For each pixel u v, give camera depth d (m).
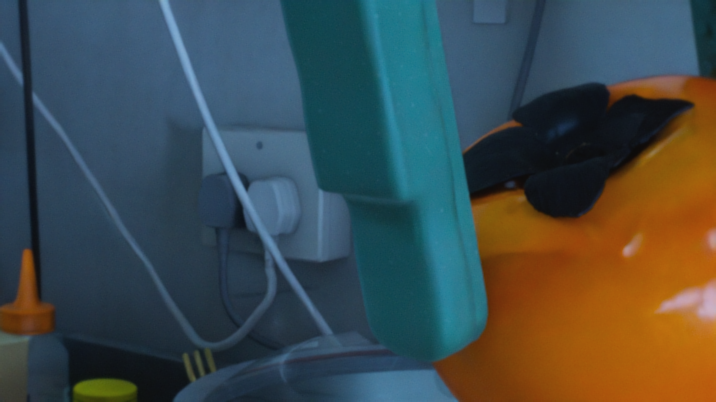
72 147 1.119
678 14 0.861
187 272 1.110
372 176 0.223
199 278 1.103
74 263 1.182
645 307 0.224
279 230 0.985
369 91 0.218
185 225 1.107
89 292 1.175
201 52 1.083
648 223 0.228
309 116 0.231
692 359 0.226
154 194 1.123
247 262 1.074
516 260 0.235
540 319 0.230
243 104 1.063
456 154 0.226
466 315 0.230
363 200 0.232
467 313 0.230
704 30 0.285
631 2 0.878
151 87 1.115
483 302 0.233
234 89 1.067
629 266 0.226
